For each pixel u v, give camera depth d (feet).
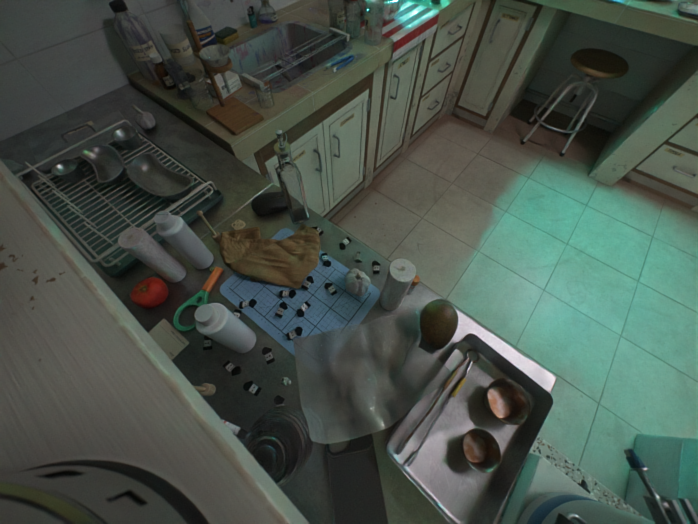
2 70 2.575
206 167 2.615
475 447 1.516
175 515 0.346
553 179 6.441
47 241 0.603
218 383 1.686
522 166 6.652
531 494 2.175
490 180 6.417
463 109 7.281
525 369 1.733
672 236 5.652
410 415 1.603
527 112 7.727
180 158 2.675
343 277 2.036
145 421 0.436
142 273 2.056
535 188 6.297
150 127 2.855
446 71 6.131
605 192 6.245
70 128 2.823
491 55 6.088
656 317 4.801
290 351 1.772
